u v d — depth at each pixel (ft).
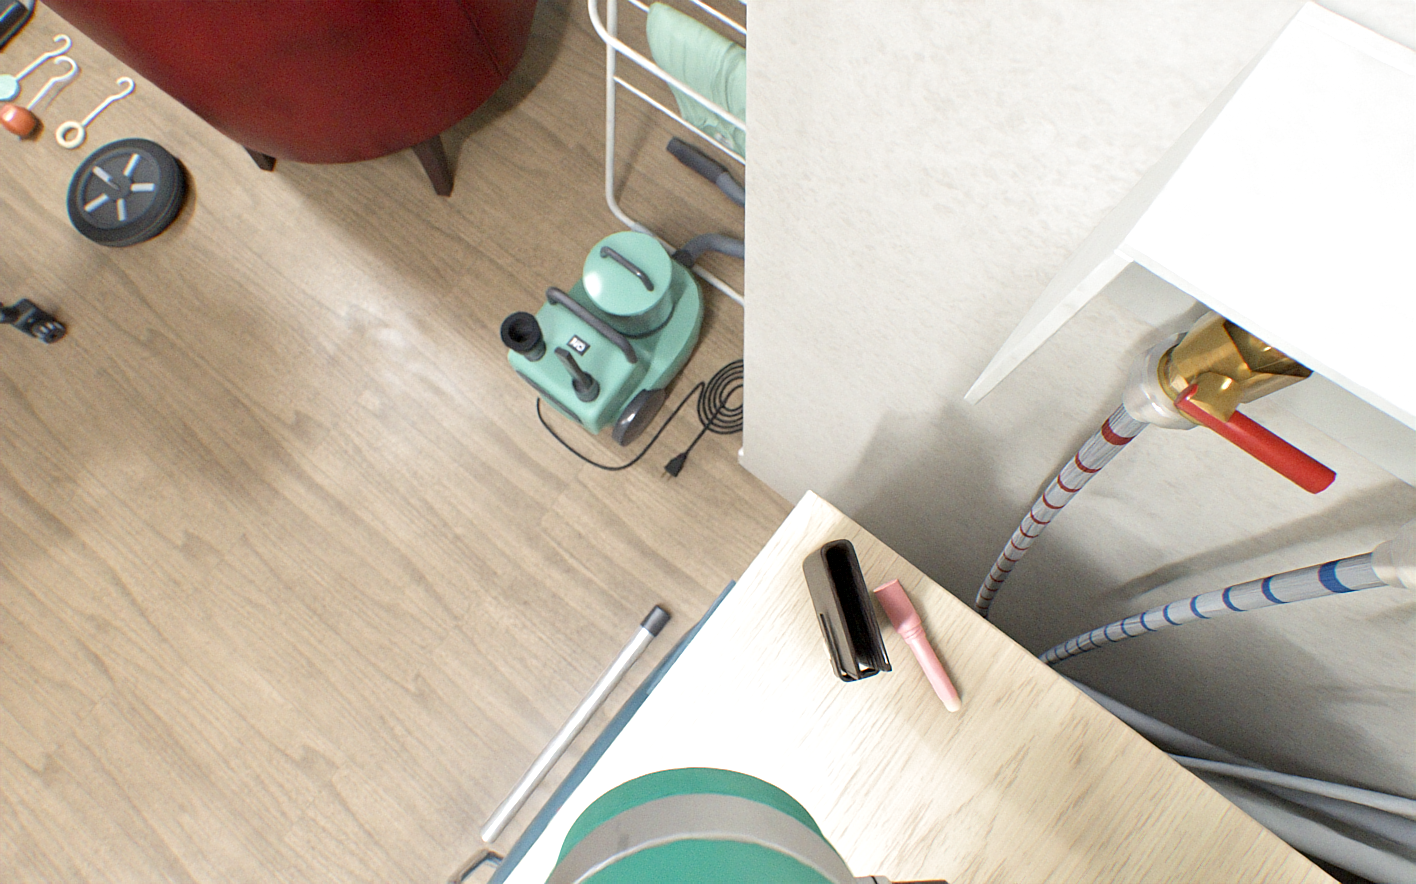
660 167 5.228
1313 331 0.619
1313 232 0.634
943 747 1.590
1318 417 1.058
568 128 5.341
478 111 5.425
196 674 4.826
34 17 5.878
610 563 4.749
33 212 5.559
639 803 0.555
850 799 1.586
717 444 4.836
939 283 1.470
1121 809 1.541
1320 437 1.124
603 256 4.183
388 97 4.213
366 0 3.602
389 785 4.604
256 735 4.724
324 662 4.775
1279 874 1.499
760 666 1.650
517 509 4.860
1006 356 0.943
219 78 3.820
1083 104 0.915
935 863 1.550
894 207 1.358
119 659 4.884
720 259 5.067
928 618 1.641
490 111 5.417
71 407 5.244
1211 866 1.510
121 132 5.630
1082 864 1.529
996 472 2.081
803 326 2.134
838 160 1.351
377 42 3.838
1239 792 2.761
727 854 0.464
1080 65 0.874
